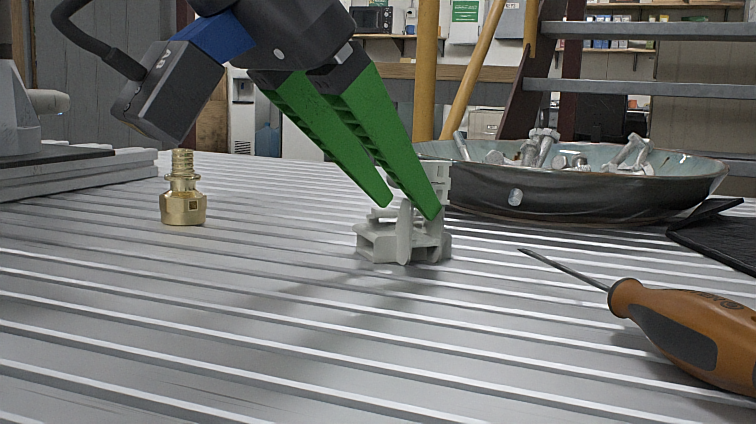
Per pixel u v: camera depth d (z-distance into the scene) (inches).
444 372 10.79
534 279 16.25
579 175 20.26
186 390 9.84
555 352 11.79
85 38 12.03
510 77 169.02
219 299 13.89
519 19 263.17
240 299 13.94
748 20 215.90
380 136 14.28
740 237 21.12
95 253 17.01
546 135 23.04
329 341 11.89
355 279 15.66
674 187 20.84
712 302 10.62
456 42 271.56
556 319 13.66
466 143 31.01
